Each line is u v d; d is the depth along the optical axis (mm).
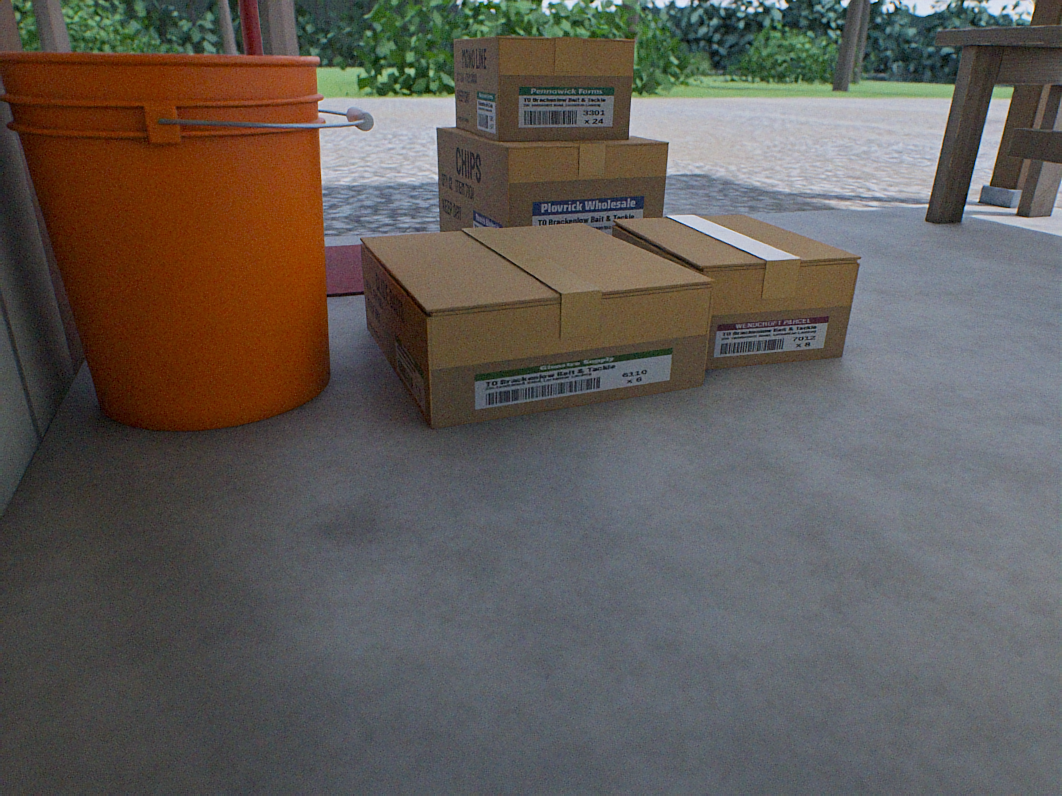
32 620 533
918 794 416
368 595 563
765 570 599
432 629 531
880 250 1649
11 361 725
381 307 987
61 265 763
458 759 433
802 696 480
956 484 727
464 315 781
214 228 726
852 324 1173
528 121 1270
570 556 612
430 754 435
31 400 768
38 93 665
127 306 742
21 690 475
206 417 802
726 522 660
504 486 711
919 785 421
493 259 959
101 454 756
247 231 746
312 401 880
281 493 693
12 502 673
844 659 510
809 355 1023
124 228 707
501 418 846
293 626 532
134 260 720
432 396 803
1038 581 591
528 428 824
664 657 509
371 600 558
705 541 634
